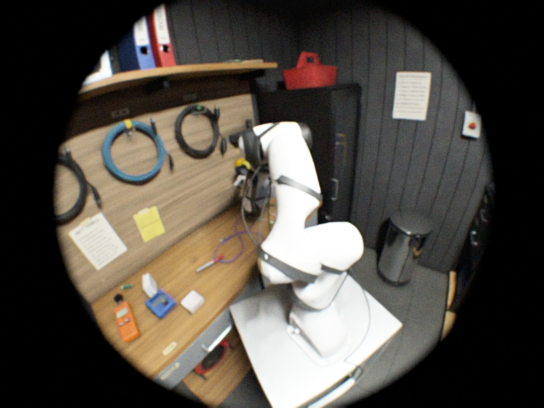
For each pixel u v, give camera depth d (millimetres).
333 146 1115
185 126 904
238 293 741
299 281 504
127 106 686
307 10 1272
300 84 1148
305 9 1276
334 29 1244
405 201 1521
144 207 836
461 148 1110
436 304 1329
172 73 597
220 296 715
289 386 463
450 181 1243
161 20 518
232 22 954
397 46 1073
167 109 816
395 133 1344
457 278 1374
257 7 1046
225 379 982
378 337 542
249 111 1205
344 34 1224
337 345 504
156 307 658
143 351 537
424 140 1243
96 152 639
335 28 1237
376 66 1212
